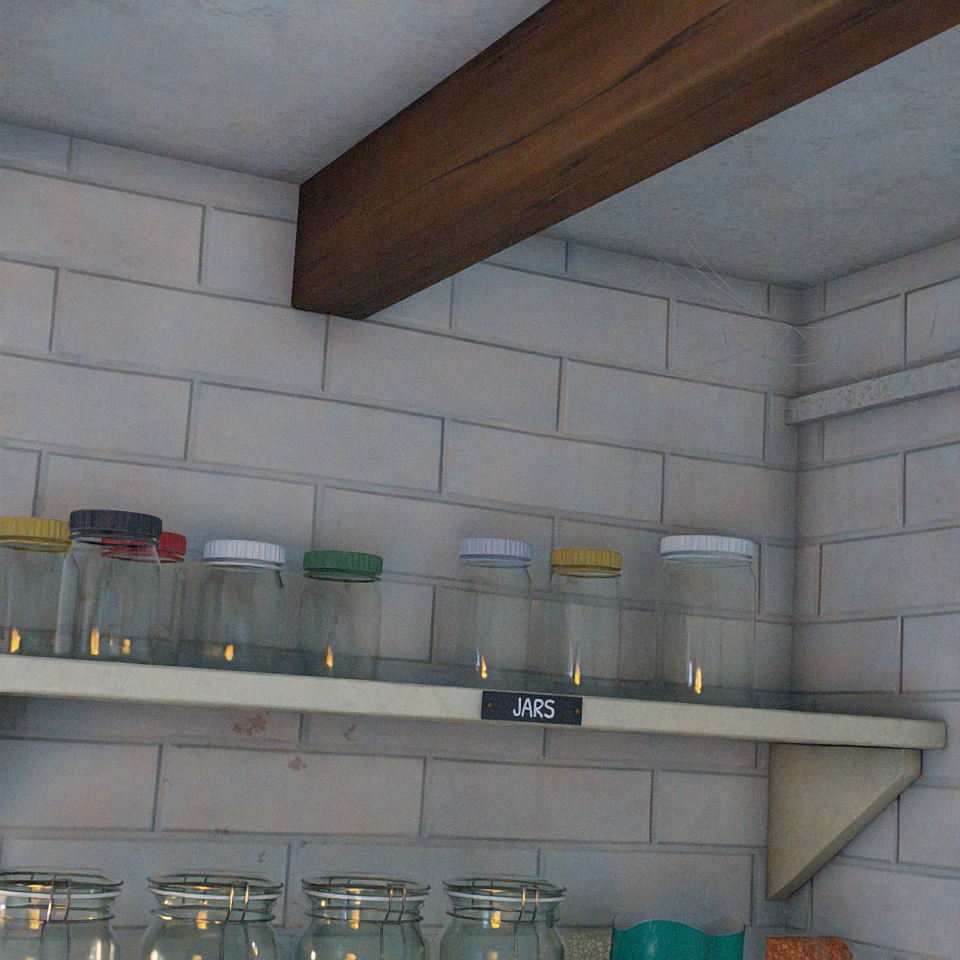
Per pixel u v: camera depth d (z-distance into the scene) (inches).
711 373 64.13
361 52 45.64
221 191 55.73
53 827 50.85
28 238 52.57
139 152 54.57
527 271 60.86
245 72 47.49
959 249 58.68
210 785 53.24
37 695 46.14
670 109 37.07
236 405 55.11
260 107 50.10
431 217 46.78
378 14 43.17
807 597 63.90
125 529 45.45
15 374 51.89
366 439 57.13
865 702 60.22
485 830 57.51
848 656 61.35
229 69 47.34
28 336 52.21
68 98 50.25
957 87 45.75
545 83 41.51
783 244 60.62
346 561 52.41
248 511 54.88
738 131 38.15
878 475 61.08
